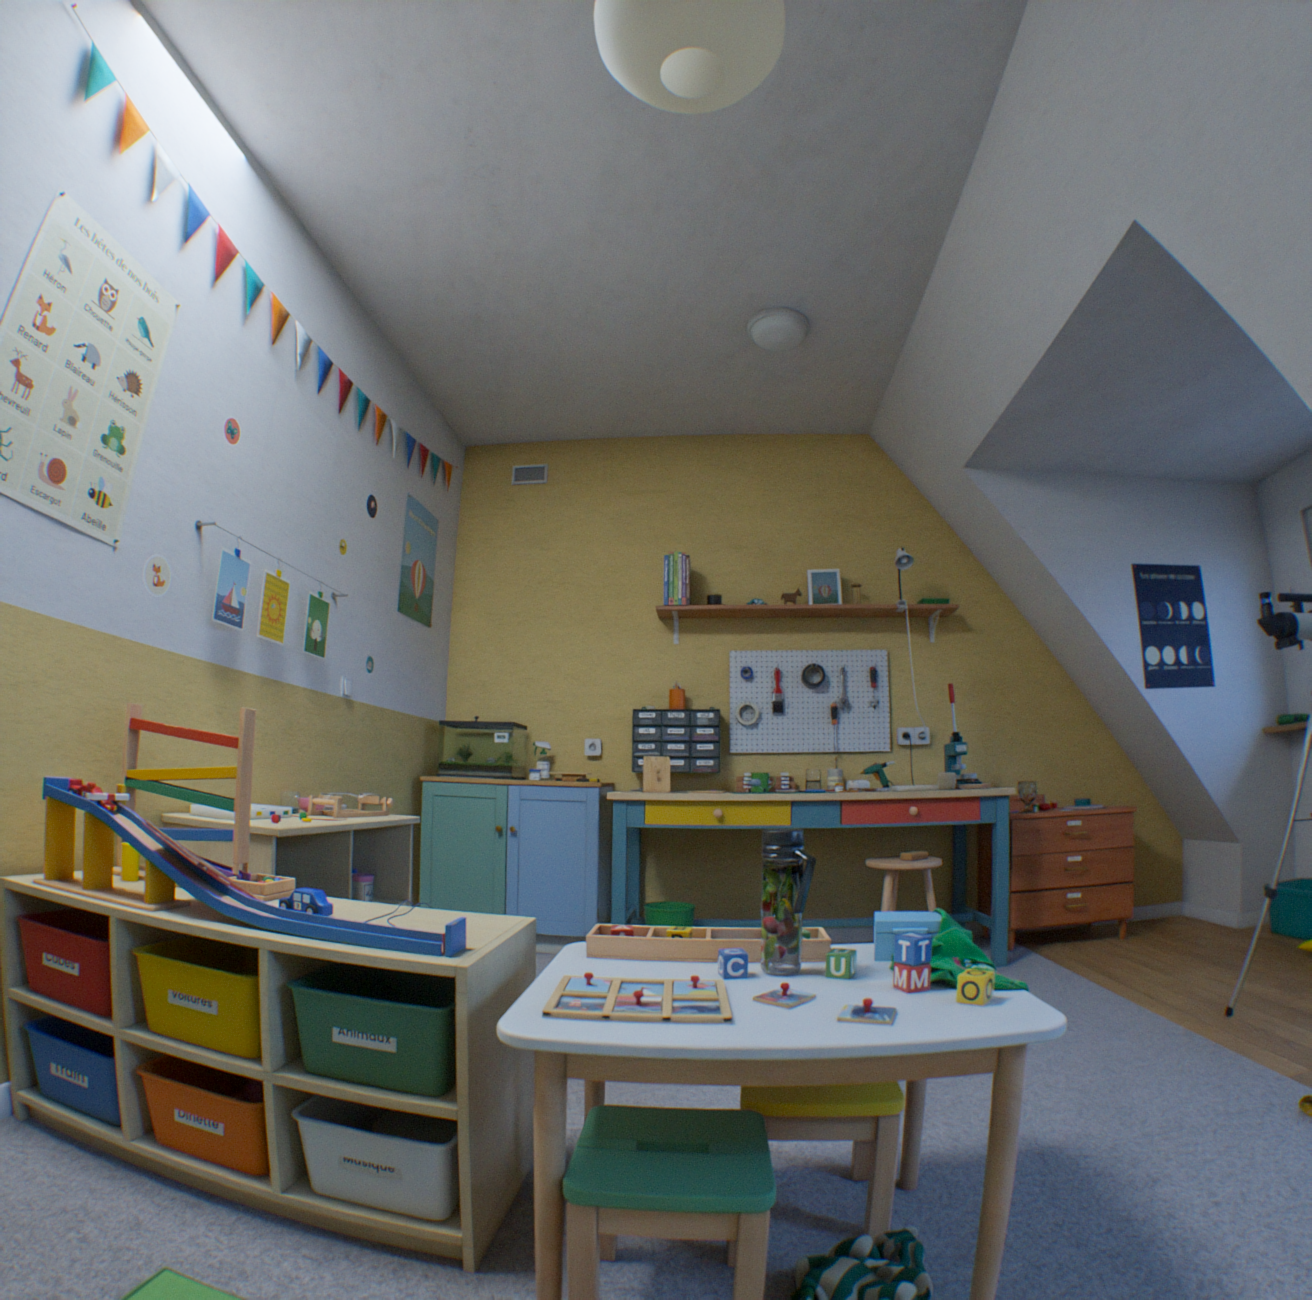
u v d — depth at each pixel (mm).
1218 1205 793
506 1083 1106
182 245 1606
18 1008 1053
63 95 1082
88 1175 891
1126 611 2934
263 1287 739
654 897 3444
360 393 2705
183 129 1508
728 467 3812
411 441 3233
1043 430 2723
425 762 3454
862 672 3506
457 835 3199
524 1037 779
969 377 2661
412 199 2126
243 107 1646
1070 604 3013
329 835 1995
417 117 1782
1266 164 1050
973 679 3452
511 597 3817
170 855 1146
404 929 1082
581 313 2808
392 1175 922
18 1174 816
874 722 3453
